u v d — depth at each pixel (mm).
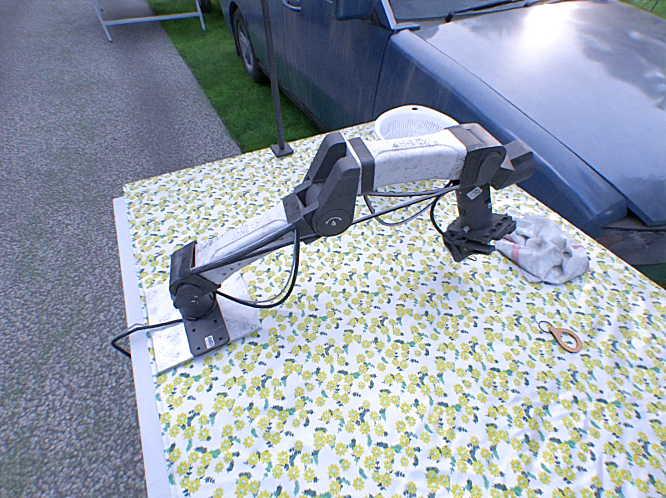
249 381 511
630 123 975
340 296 621
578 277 668
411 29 1278
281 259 678
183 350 530
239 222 748
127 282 632
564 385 520
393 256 692
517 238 710
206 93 2974
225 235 469
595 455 456
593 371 537
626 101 1036
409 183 864
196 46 3762
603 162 888
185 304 494
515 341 569
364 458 446
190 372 517
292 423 473
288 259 678
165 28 4283
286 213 434
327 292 626
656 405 503
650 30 1424
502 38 1235
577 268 644
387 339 565
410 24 1285
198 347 525
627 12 1576
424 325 585
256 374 518
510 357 549
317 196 415
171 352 527
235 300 523
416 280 651
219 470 433
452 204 812
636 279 668
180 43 3856
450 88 1082
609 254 713
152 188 821
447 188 446
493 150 419
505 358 547
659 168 896
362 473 435
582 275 672
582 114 983
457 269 673
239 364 528
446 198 827
